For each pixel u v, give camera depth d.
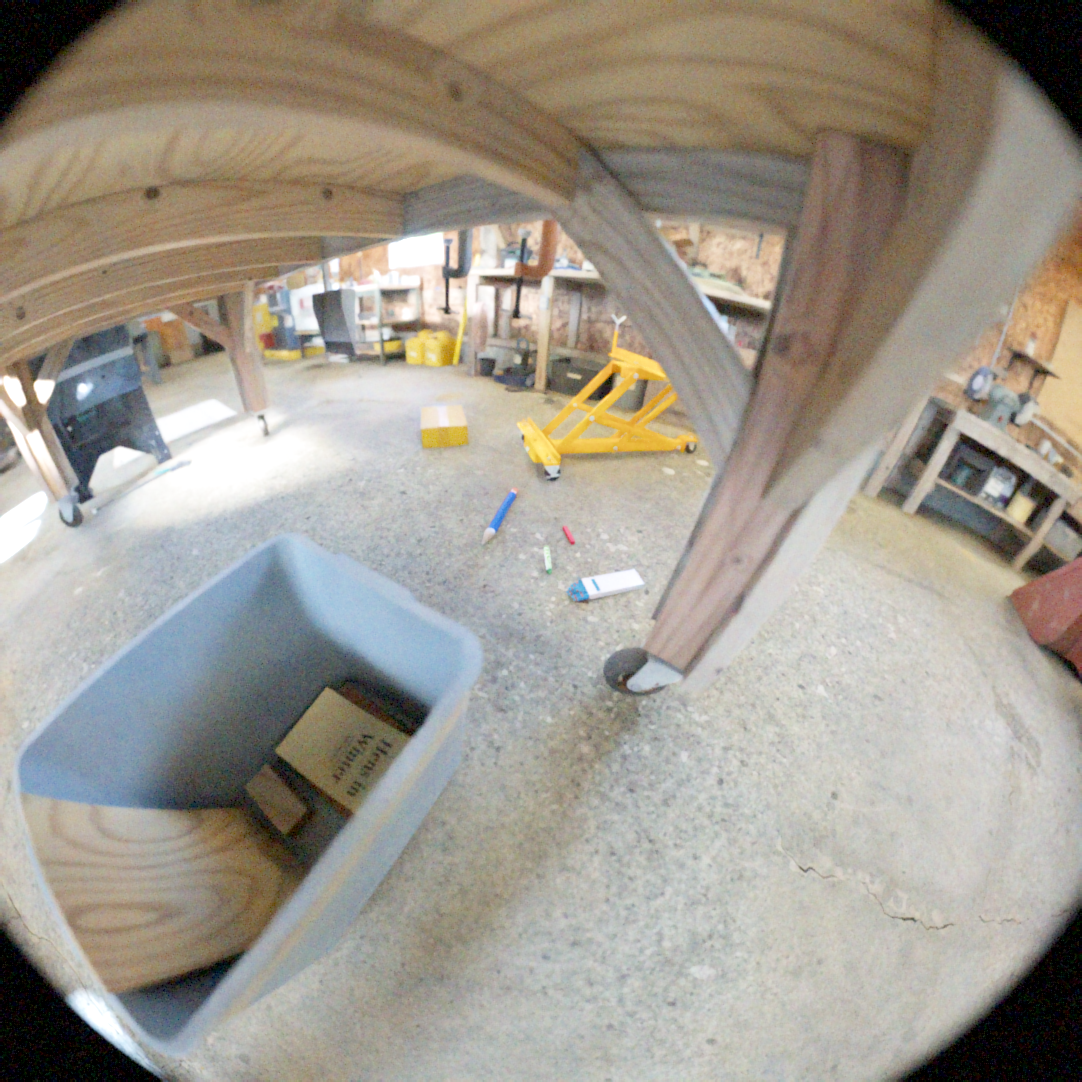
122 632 0.588
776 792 0.486
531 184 0.263
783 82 0.097
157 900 0.114
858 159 0.126
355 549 0.994
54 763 0.130
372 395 2.356
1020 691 0.498
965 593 0.953
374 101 0.119
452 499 1.258
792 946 0.241
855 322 0.154
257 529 1.022
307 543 0.453
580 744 0.592
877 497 1.688
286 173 0.286
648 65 0.125
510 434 1.812
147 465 1.374
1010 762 0.335
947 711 0.542
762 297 1.895
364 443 1.633
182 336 5.441
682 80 0.134
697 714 0.642
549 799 0.503
